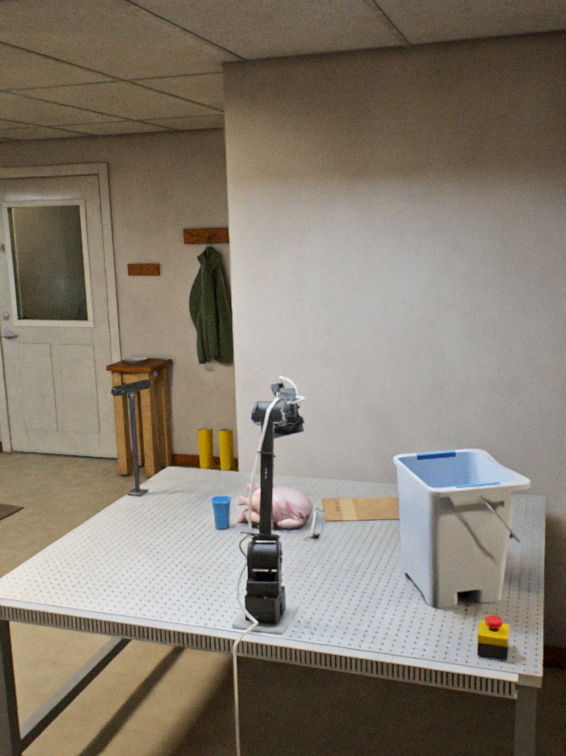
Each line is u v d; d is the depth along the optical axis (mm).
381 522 2701
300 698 2931
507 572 2304
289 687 3001
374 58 2856
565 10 2393
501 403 2956
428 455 2304
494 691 1801
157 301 5554
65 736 2756
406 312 2999
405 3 2254
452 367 2986
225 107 3060
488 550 2089
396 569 2342
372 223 2973
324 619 2063
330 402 3163
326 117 2949
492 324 2910
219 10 2272
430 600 2108
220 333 5361
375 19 2427
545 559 3021
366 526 2670
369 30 2568
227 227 5287
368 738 2699
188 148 5263
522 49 2703
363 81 2883
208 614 2106
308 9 2288
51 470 5715
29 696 2994
